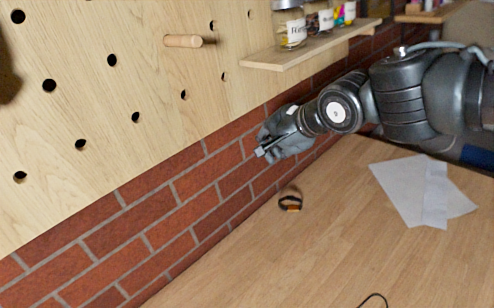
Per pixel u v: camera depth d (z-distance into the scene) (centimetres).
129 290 57.9
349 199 77.4
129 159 45.5
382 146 95.1
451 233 60.4
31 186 35.9
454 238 59.1
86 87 37.5
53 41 32.7
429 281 52.4
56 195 38.8
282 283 60.0
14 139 32.8
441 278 52.2
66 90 35.8
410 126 26.7
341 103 32.8
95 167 41.9
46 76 33.5
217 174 65.8
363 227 68.3
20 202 35.3
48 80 36.6
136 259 56.9
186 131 51.7
